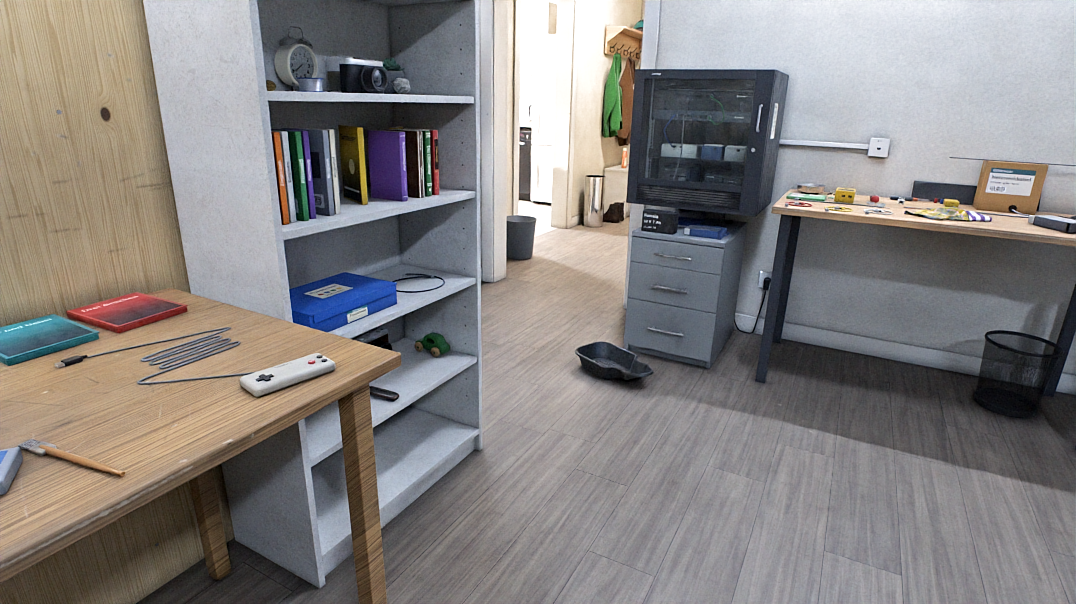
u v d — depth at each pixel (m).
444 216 1.811
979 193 2.375
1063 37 2.221
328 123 1.590
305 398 0.834
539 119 6.515
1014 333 2.414
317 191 1.318
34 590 1.163
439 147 1.751
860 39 2.547
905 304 2.741
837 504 1.775
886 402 2.406
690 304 2.620
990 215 2.255
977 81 2.388
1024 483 1.888
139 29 1.163
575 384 2.503
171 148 1.233
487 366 2.652
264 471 1.400
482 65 3.463
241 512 1.511
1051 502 1.795
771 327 2.468
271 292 1.197
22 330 1.006
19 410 0.778
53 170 1.077
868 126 2.621
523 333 3.038
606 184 6.165
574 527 1.658
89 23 1.085
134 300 1.168
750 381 2.567
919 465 1.979
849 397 2.443
